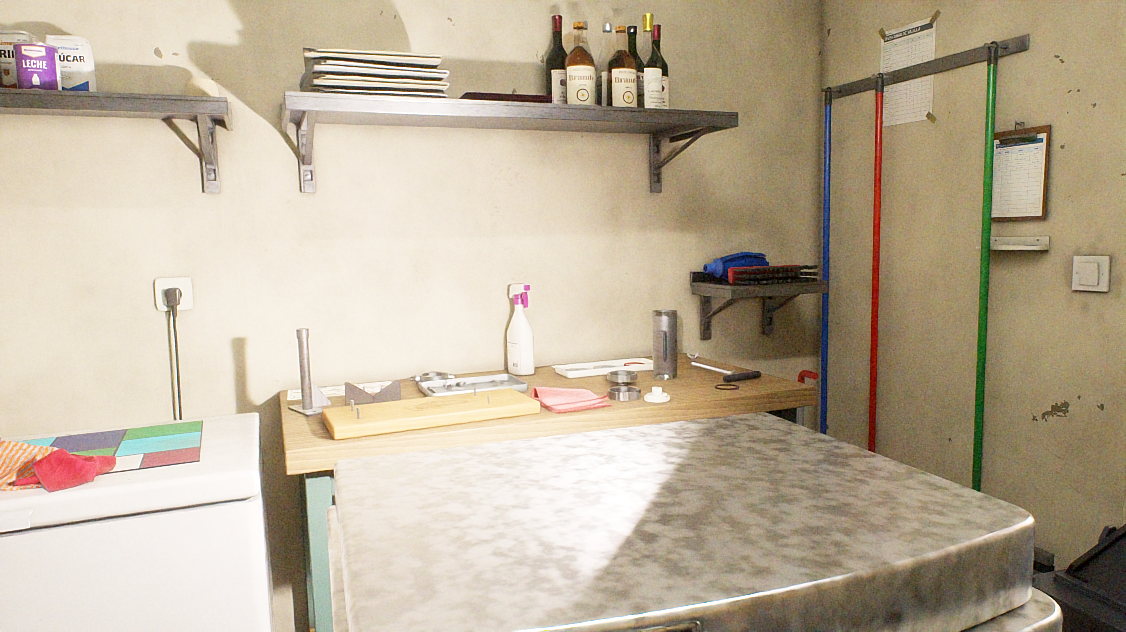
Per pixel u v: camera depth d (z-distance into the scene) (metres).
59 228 1.813
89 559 1.333
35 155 1.780
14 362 1.804
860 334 2.526
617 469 0.981
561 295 2.328
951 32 2.120
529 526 0.794
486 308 2.241
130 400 1.906
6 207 1.768
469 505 0.861
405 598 0.640
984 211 1.987
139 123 1.856
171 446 1.588
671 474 0.955
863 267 2.494
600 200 2.348
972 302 2.114
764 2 2.506
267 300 2.007
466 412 1.616
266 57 1.950
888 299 2.402
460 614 0.611
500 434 1.599
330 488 1.509
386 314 2.131
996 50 1.934
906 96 2.282
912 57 2.251
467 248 2.201
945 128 2.160
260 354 2.014
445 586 0.661
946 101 2.151
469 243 2.202
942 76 2.158
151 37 1.848
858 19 2.443
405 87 1.768
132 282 1.883
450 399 1.734
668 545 0.737
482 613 0.612
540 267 2.293
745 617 0.626
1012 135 1.955
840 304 2.606
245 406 2.012
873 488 0.884
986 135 1.967
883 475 0.930
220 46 1.907
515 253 2.259
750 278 2.293
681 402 1.770
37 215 1.793
